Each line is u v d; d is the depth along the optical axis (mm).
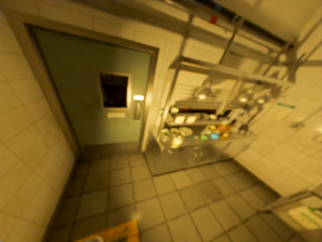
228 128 1956
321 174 1284
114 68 1062
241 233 1183
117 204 1259
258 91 1668
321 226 1059
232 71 983
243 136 1736
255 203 1515
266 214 1403
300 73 1402
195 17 954
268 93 1427
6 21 668
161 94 1347
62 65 928
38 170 882
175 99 1395
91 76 1046
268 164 1737
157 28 905
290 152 1509
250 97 1274
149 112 1492
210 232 1151
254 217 1349
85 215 1127
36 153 868
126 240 1007
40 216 884
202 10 897
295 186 1478
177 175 1749
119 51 986
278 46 1431
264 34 1214
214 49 1194
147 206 1285
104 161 1787
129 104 1367
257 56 1377
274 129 1655
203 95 1028
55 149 1129
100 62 996
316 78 1291
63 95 1079
